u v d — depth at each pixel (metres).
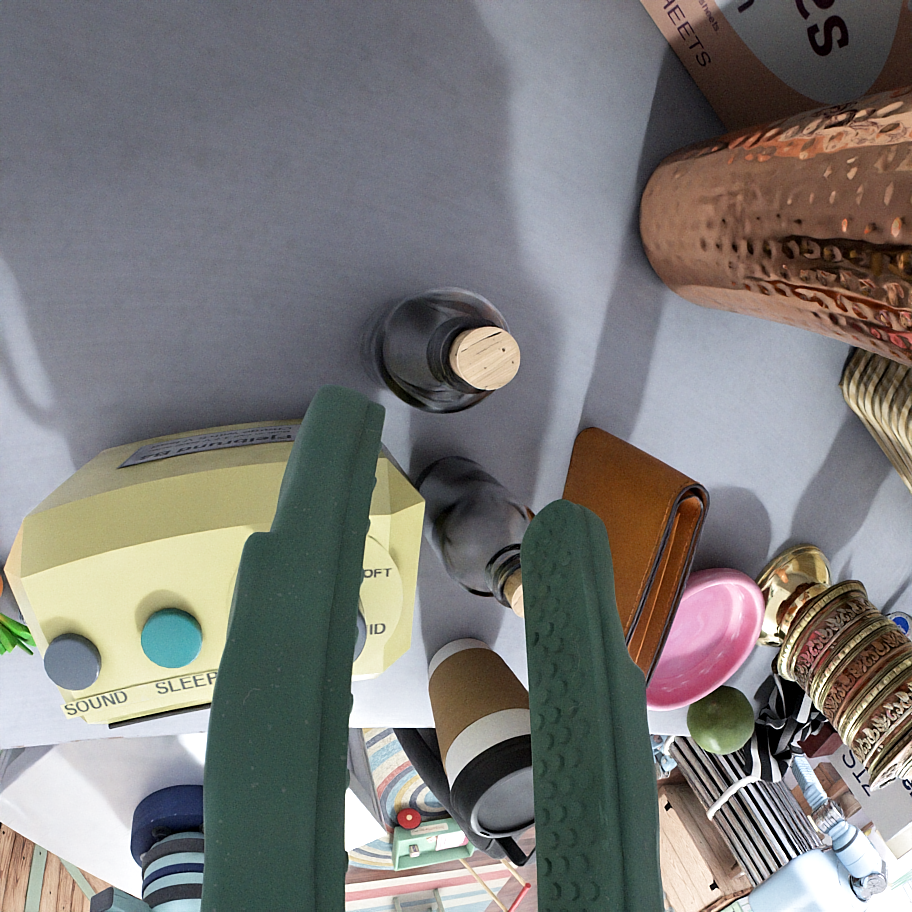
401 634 0.141
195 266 0.067
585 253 0.099
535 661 0.083
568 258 0.101
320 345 0.111
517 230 0.088
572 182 0.072
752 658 0.375
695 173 0.054
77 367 0.074
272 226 0.066
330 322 0.105
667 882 2.686
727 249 0.069
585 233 0.091
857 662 0.238
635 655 0.223
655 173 0.064
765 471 0.211
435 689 0.246
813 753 0.499
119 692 0.105
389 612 0.124
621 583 0.183
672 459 0.196
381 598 0.120
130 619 0.091
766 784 1.476
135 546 0.078
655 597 0.192
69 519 0.068
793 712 0.403
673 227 0.076
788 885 1.278
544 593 0.080
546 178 0.070
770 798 1.437
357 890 2.460
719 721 0.358
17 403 0.069
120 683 0.104
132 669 0.103
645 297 0.118
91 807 0.450
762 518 0.243
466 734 0.215
